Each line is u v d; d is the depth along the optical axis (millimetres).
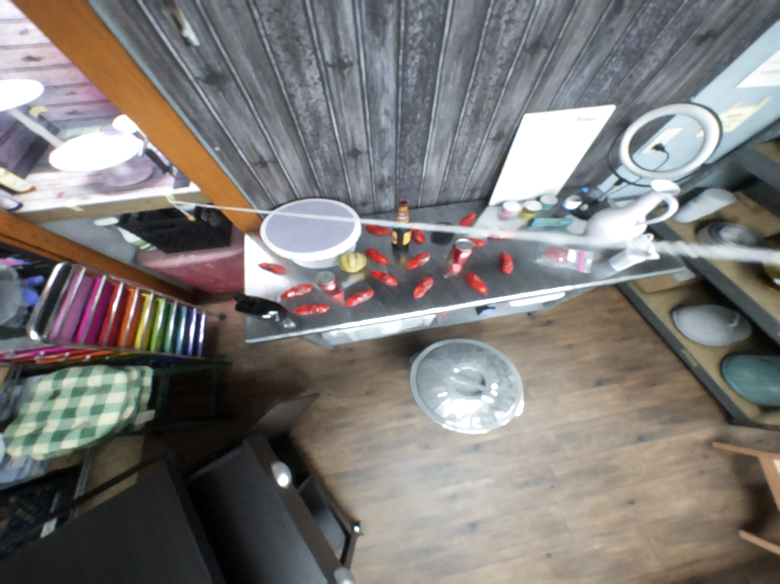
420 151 850
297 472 1212
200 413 1467
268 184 867
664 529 1194
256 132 695
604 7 569
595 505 1241
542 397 1491
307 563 565
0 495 925
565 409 1458
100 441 886
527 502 1249
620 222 862
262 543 637
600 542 1174
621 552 1156
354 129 735
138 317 1154
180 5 457
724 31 661
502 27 570
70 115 1213
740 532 1180
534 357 1611
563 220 1020
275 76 583
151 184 1035
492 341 1667
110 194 1006
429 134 795
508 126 817
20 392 1117
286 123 686
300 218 872
